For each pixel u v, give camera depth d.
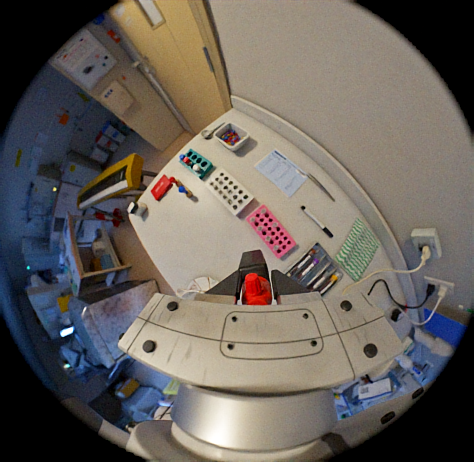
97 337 0.408
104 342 0.434
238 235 0.353
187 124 1.085
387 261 0.259
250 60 0.169
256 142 0.365
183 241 0.380
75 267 0.684
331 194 0.316
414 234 0.133
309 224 0.323
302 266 0.310
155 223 0.405
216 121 0.398
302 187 0.332
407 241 0.173
